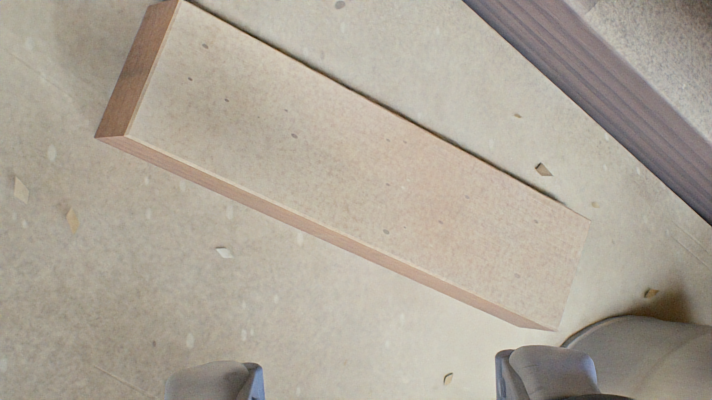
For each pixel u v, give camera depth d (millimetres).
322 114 297
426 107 338
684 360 335
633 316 383
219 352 300
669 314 397
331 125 299
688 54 356
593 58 349
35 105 272
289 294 312
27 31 271
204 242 297
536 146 362
